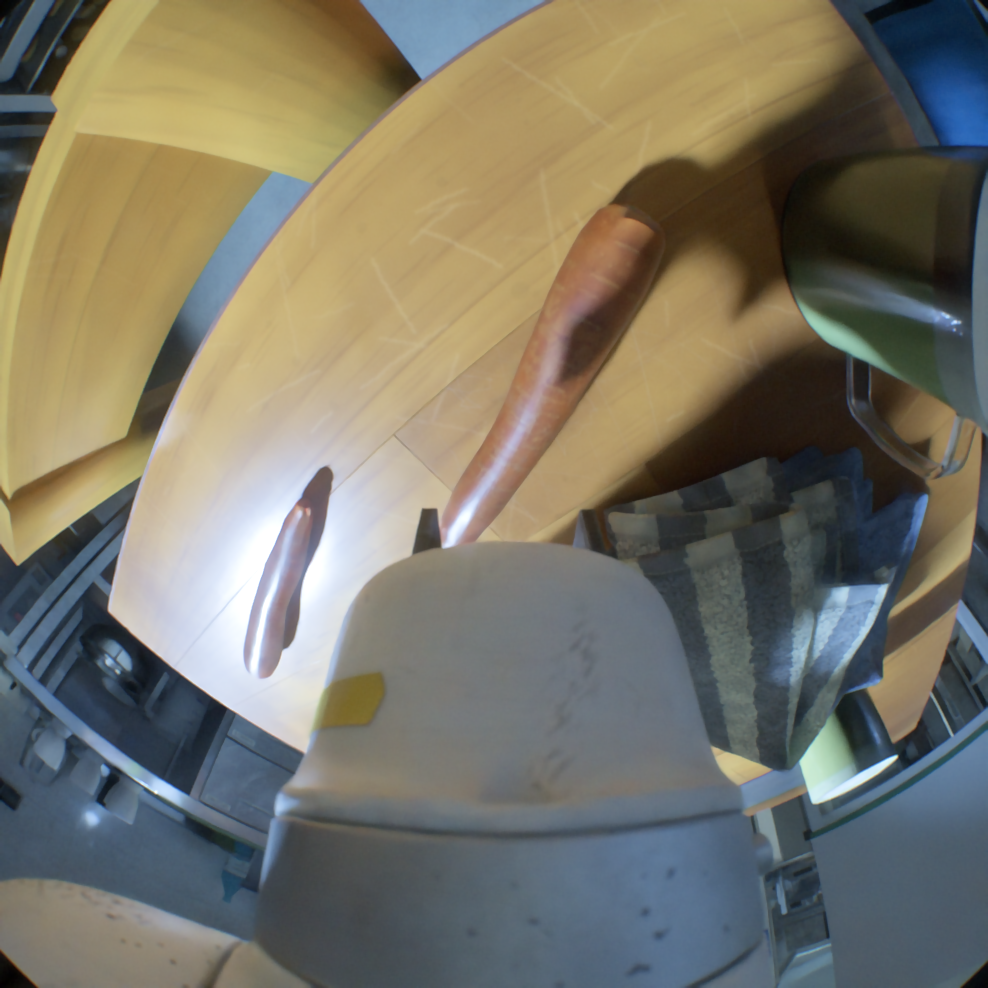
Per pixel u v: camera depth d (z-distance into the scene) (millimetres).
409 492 183
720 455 164
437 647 60
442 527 173
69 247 57
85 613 821
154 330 129
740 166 102
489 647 59
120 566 240
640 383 151
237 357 152
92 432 135
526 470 152
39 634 500
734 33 69
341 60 74
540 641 59
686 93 90
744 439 160
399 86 104
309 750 54
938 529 177
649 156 106
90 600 766
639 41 80
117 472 185
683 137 100
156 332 131
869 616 139
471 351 149
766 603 145
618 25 77
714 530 155
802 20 54
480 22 483
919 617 227
